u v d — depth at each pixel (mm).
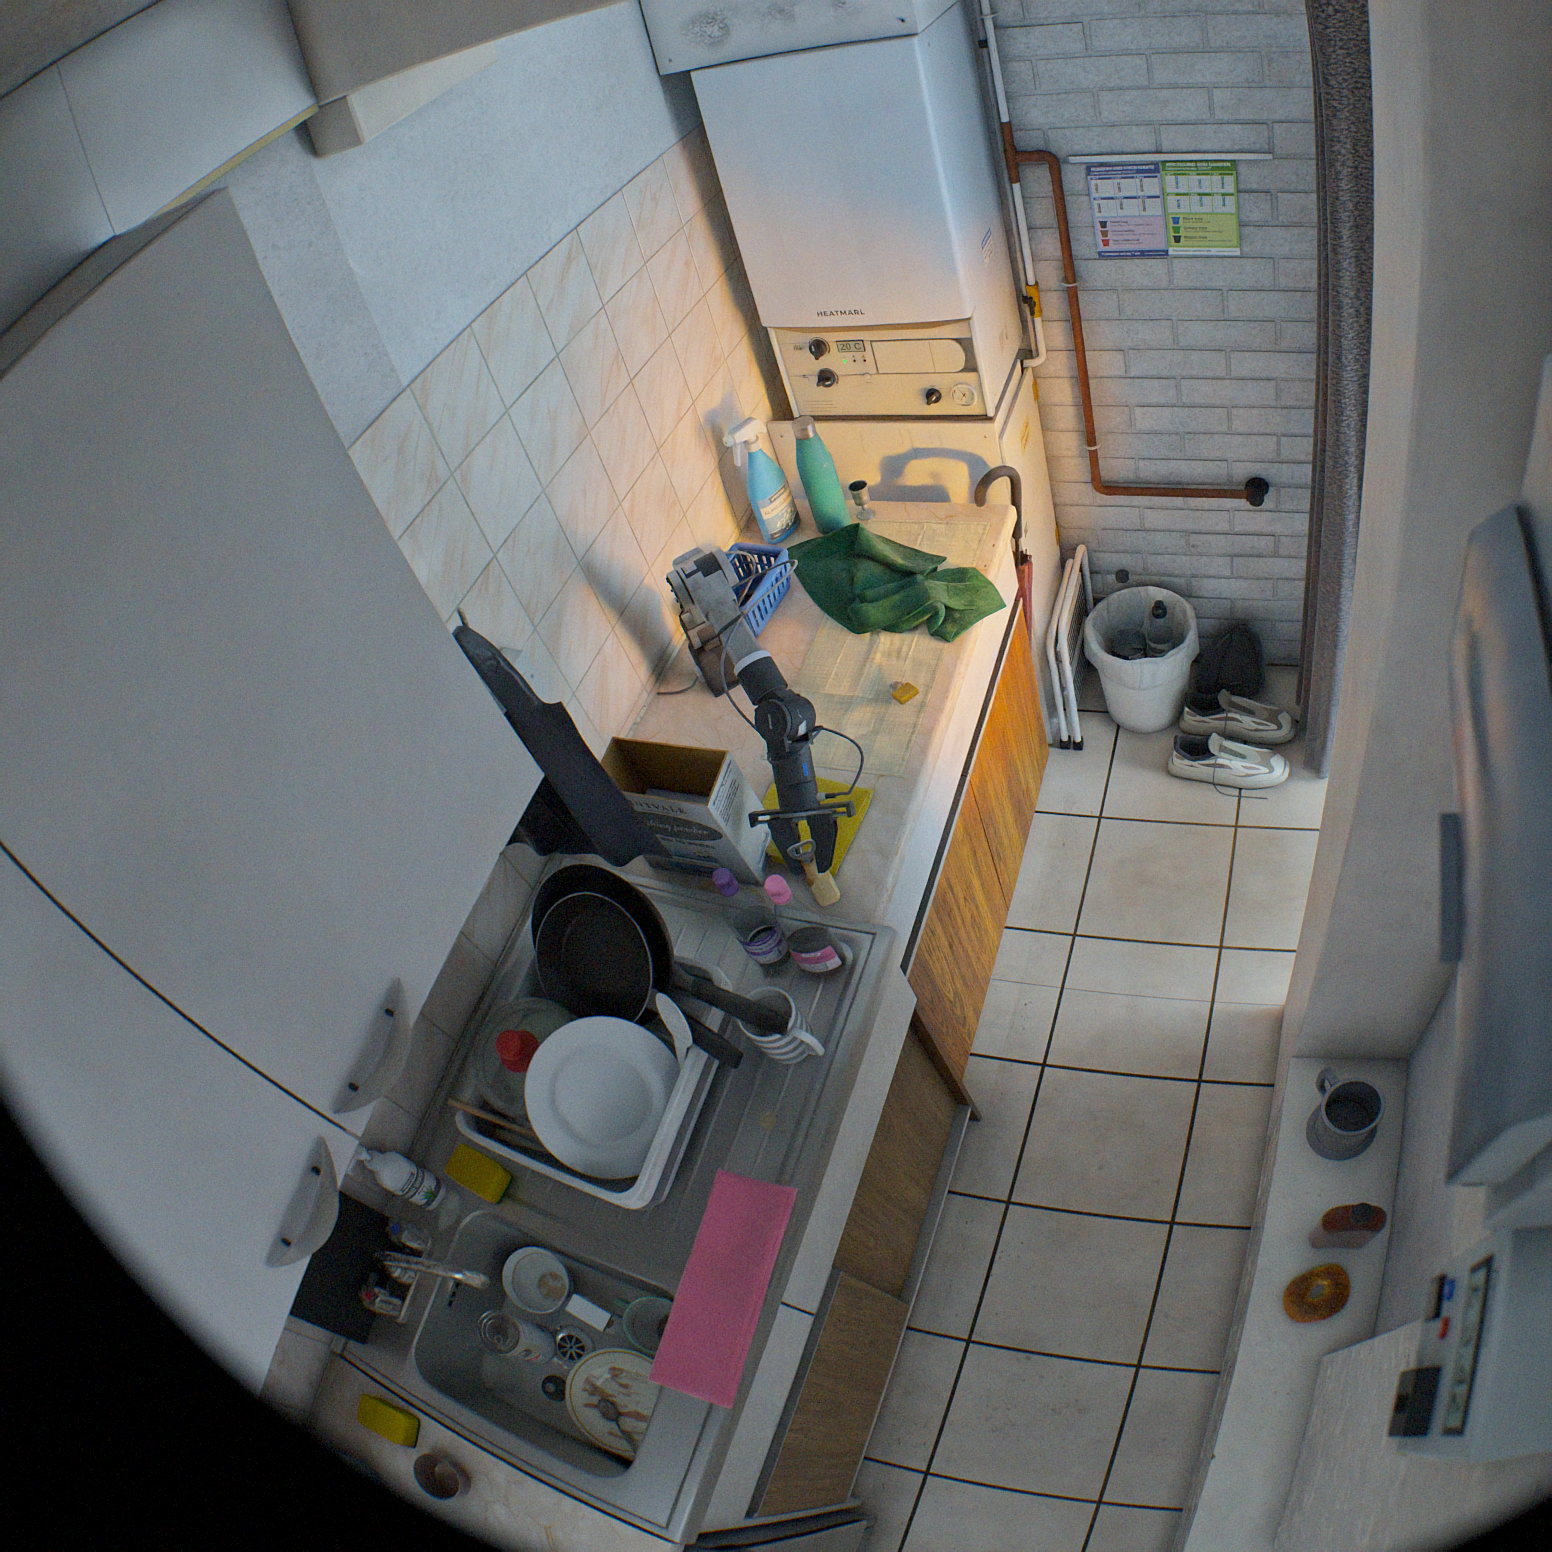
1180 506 2555
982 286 2022
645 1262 1012
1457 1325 337
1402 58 626
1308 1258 1172
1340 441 1864
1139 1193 1770
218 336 656
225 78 821
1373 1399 656
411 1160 1112
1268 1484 872
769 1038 1183
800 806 1394
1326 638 2194
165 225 611
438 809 923
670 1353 894
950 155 1808
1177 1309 1543
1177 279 2157
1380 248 893
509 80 1376
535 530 1531
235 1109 594
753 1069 1246
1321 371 1921
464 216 1326
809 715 1441
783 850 1406
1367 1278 1119
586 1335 1032
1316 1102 1380
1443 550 765
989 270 2065
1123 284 2197
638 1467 759
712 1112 1197
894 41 1619
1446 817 440
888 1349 1423
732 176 1858
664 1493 730
